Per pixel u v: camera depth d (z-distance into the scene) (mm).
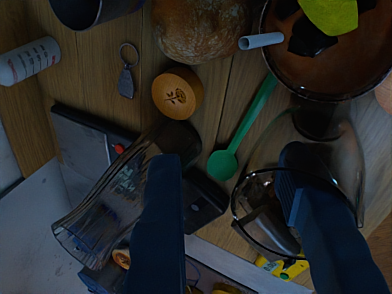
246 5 237
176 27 236
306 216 155
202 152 397
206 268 576
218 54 255
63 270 812
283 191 184
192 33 237
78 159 522
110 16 269
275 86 293
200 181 406
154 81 334
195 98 322
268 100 306
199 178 408
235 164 372
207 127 368
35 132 529
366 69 150
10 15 381
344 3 118
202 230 507
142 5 304
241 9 232
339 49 152
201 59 263
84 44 384
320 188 155
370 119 262
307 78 171
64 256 791
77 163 532
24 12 400
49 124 553
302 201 160
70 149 515
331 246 121
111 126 445
